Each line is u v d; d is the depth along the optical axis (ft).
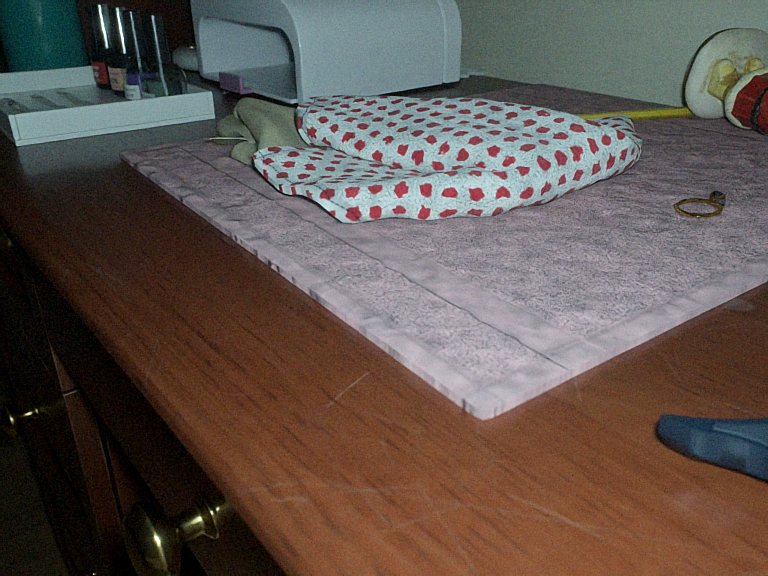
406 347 0.744
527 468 0.587
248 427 0.641
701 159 1.385
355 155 1.260
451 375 0.694
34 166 1.431
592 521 0.533
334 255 0.972
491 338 0.760
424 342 0.753
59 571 3.549
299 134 1.408
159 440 1.011
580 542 0.514
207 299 0.879
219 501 0.846
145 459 1.129
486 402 0.652
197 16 2.277
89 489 1.837
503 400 0.655
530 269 0.923
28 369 2.254
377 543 0.515
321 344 0.775
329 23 1.891
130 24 1.838
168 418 0.701
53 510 2.992
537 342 0.751
